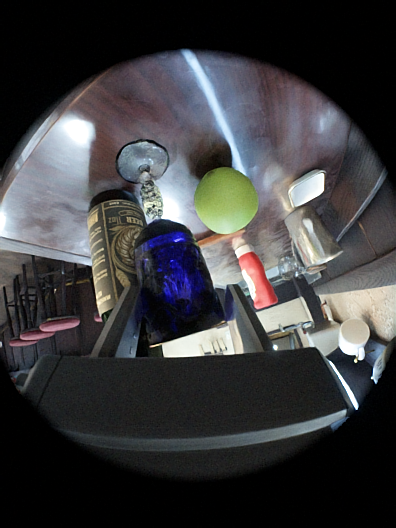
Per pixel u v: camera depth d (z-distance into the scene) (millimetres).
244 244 458
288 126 171
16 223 176
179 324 98
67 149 131
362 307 485
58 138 121
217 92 126
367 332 420
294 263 957
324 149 215
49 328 1394
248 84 125
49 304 1733
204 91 124
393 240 237
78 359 53
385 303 339
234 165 206
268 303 405
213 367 53
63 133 119
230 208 179
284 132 178
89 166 153
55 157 133
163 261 111
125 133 137
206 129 155
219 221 191
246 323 85
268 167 224
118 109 118
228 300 116
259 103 142
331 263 606
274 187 268
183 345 3191
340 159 242
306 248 346
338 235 386
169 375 51
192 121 144
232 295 106
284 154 209
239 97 134
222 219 188
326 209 390
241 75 117
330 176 279
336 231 388
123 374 50
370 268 327
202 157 183
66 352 1923
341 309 719
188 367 53
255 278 423
